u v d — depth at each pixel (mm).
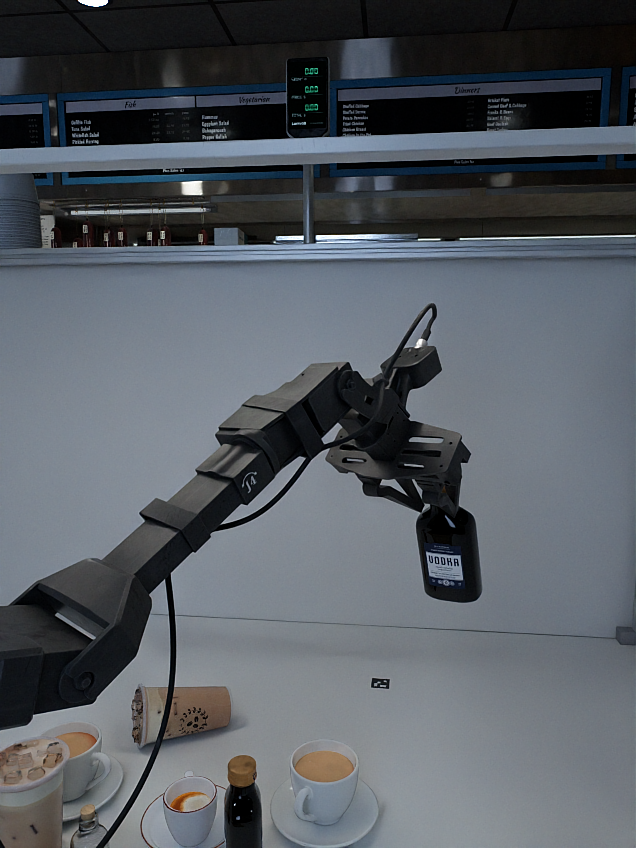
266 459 482
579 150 609
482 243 1180
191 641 1277
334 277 1250
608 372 1216
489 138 601
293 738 969
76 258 1275
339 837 764
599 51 2801
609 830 788
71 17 2713
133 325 1312
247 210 3488
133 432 1346
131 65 3040
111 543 1389
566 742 959
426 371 622
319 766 808
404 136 609
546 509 1268
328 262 1247
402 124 2948
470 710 1041
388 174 2980
